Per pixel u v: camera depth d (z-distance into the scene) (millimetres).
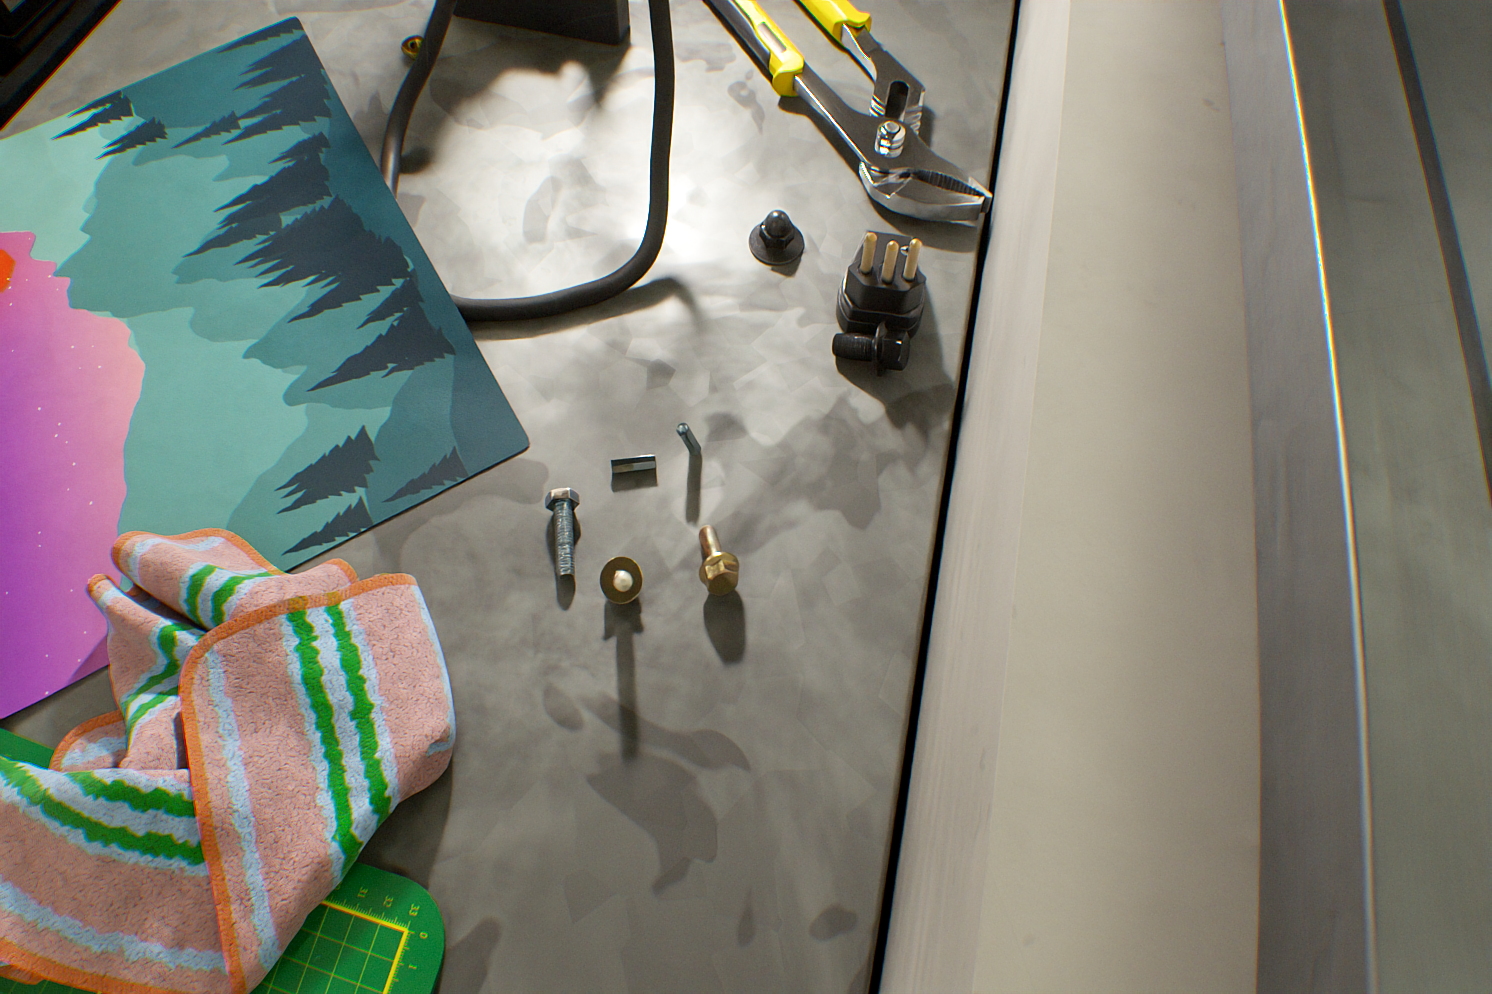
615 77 574
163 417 445
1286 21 294
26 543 411
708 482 436
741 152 544
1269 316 270
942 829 279
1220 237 307
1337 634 198
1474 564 198
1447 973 158
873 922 346
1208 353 283
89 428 442
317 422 446
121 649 378
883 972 340
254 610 360
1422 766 176
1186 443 267
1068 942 203
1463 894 164
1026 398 286
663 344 475
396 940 336
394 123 520
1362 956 161
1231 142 331
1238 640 238
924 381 467
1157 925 205
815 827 362
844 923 346
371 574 409
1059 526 253
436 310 471
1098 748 224
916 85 557
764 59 569
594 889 349
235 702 352
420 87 519
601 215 517
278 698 354
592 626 400
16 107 1705
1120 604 242
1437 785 174
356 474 432
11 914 319
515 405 454
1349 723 185
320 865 331
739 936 343
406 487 430
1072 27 360
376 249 490
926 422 455
